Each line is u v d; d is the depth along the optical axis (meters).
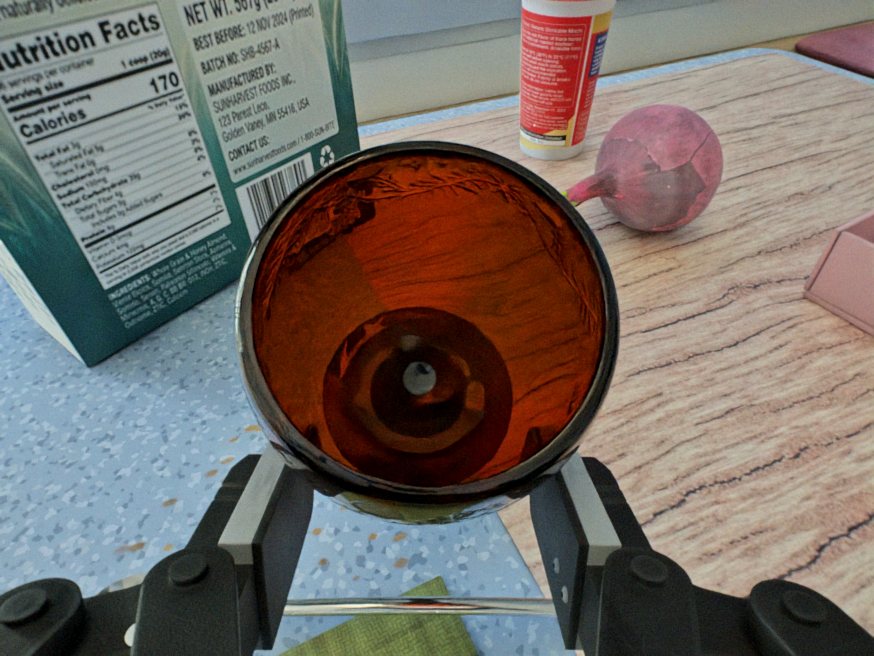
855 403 0.251
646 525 0.211
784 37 1.562
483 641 0.185
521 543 0.207
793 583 0.080
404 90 1.216
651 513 0.215
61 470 0.237
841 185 0.391
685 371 0.268
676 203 0.315
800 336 0.283
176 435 0.249
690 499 0.219
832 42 1.397
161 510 0.222
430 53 1.189
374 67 1.160
